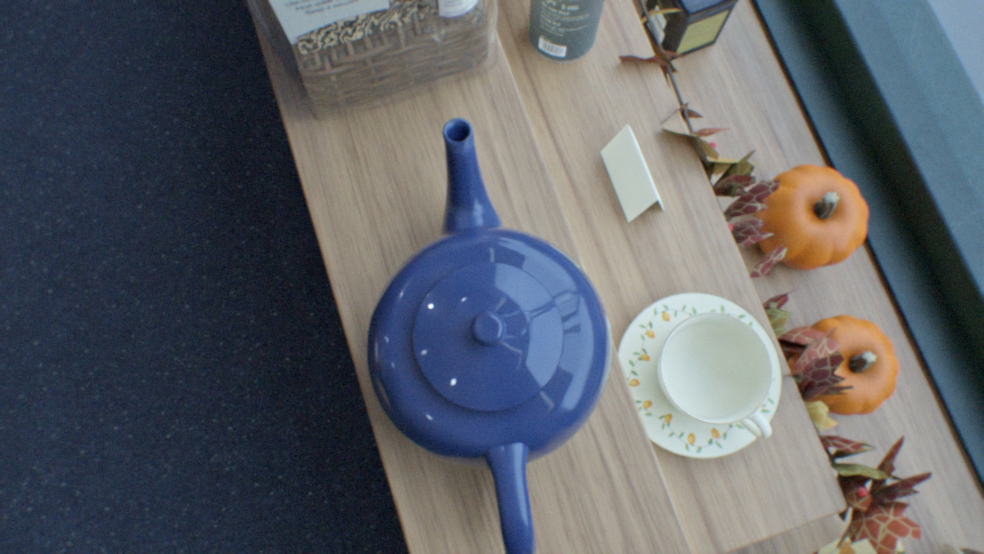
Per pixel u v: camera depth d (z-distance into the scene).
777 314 0.663
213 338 1.224
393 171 0.512
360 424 1.191
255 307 1.236
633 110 0.674
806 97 0.819
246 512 1.161
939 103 0.760
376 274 0.495
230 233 1.265
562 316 0.414
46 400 1.202
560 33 0.636
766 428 0.547
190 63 1.339
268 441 1.185
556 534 0.457
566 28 0.627
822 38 0.829
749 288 0.635
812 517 0.592
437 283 0.410
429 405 0.404
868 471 0.589
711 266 0.640
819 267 0.783
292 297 1.239
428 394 0.405
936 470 0.735
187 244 1.261
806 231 0.716
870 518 0.581
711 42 0.835
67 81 1.333
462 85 0.527
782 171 0.808
